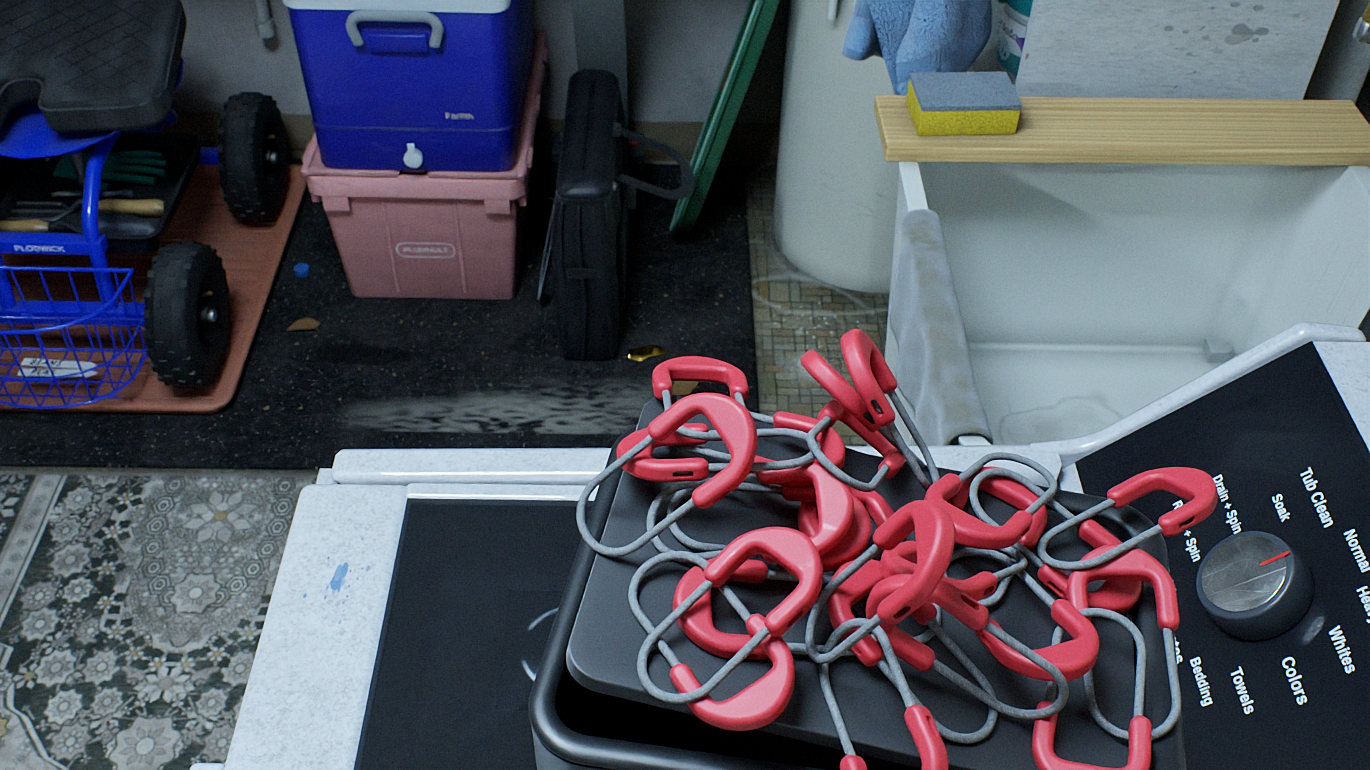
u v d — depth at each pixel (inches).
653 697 16.30
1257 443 33.85
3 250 87.43
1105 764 16.75
